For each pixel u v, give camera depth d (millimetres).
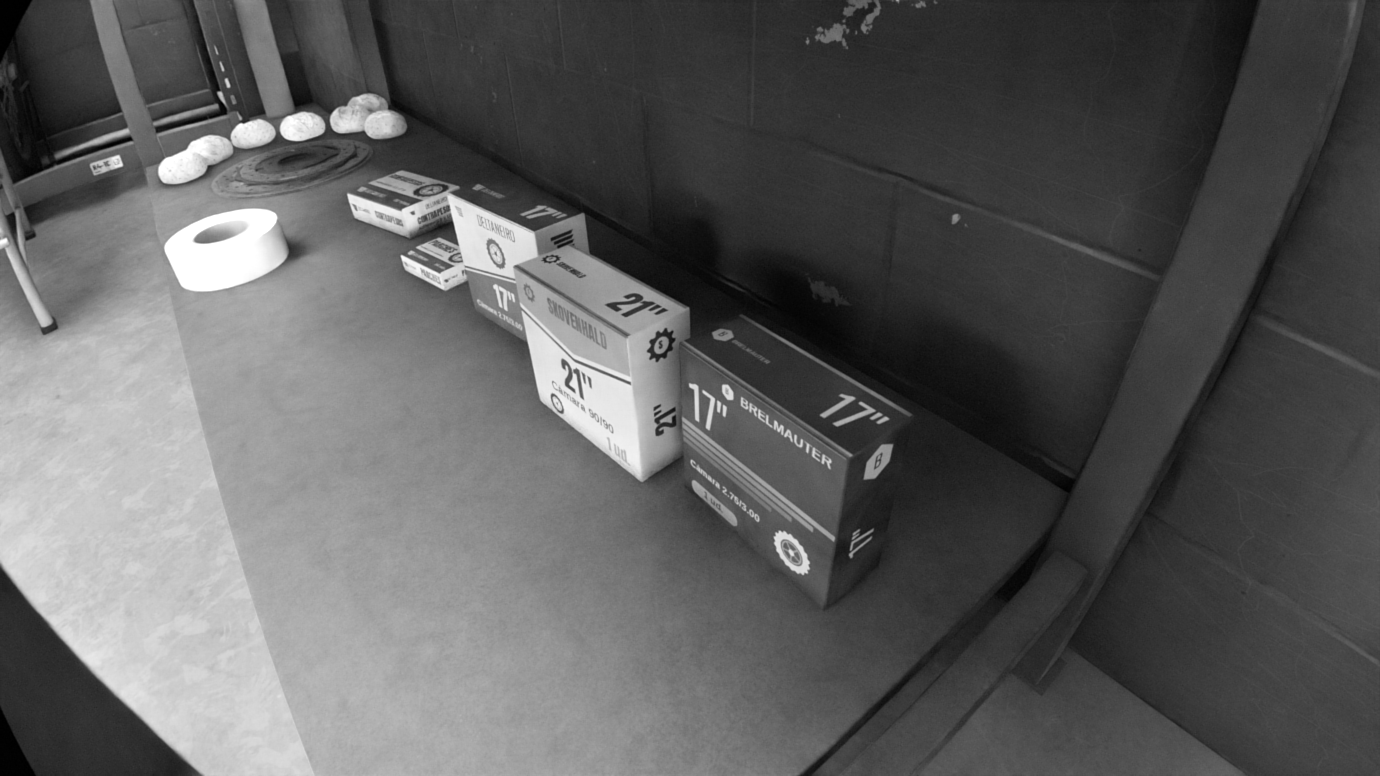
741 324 496
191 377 697
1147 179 438
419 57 1396
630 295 531
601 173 998
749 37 666
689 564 505
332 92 2160
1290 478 433
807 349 735
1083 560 522
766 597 482
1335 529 418
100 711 78
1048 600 499
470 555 511
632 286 543
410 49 1421
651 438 555
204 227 898
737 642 453
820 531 433
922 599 479
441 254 868
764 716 411
